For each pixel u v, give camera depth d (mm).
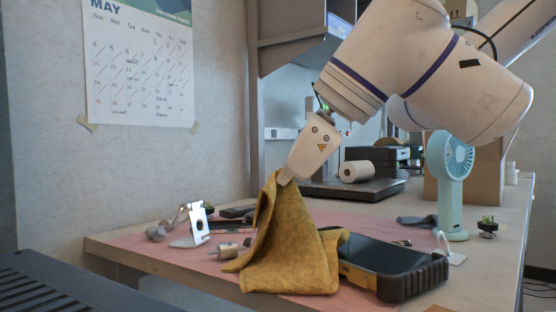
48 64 726
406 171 1545
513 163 1455
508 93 435
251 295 496
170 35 955
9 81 676
